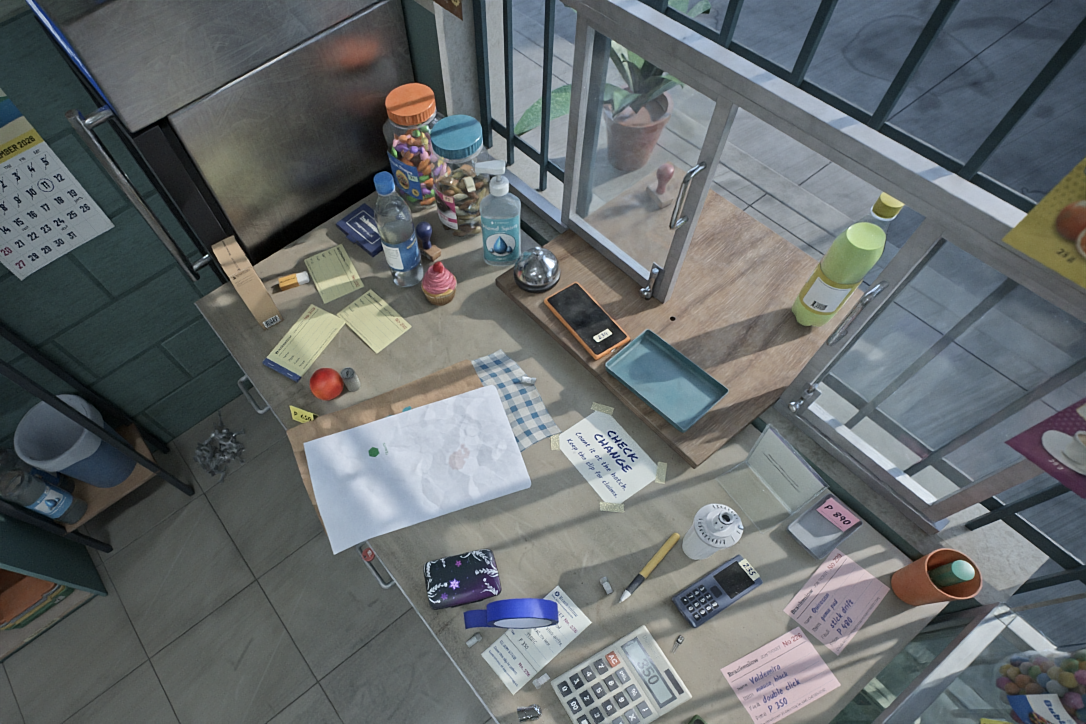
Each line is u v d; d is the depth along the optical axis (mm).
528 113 2067
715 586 778
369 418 949
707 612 765
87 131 839
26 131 1169
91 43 745
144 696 1708
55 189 1274
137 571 1871
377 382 978
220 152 946
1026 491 1711
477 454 900
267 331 1046
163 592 1834
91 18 727
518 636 788
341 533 884
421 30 976
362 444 929
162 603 1819
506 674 769
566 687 741
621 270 989
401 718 1617
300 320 1040
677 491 850
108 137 1269
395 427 936
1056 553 709
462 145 925
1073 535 1649
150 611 1812
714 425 855
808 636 754
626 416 908
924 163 531
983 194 510
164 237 1024
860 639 747
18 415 1616
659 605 787
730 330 920
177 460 2028
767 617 768
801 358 887
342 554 1829
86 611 1833
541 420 918
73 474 1627
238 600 1800
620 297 966
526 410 927
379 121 1088
